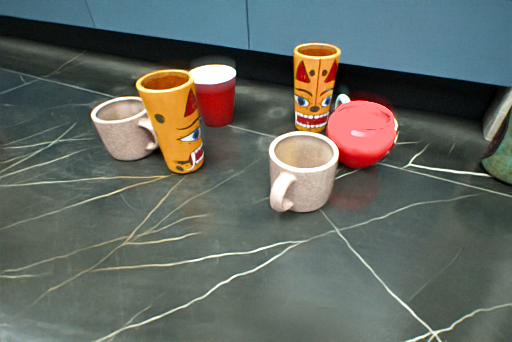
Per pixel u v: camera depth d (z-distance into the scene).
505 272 0.334
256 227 0.391
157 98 0.378
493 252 0.355
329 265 0.345
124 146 0.481
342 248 0.363
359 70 0.634
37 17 0.895
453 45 0.477
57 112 0.651
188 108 0.405
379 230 0.383
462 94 0.574
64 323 0.300
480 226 0.385
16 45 1.048
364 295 0.316
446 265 0.342
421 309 0.304
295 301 0.313
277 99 0.681
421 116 0.608
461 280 0.328
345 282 0.328
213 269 0.344
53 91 0.738
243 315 0.302
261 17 0.589
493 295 0.314
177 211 0.416
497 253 0.353
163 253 0.362
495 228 0.382
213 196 0.438
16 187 0.461
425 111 0.624
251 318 0.300
